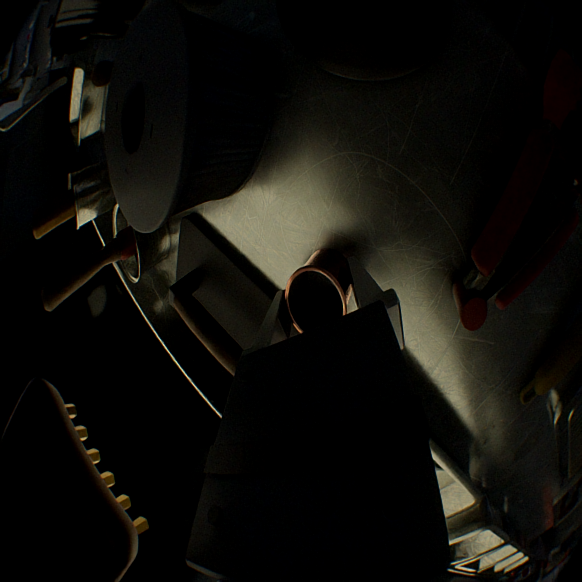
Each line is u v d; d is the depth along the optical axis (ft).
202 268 0.818
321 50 0.373
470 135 0.325
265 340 0.454
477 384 0.518
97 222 0.960
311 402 0.239
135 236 0.709
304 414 0.232
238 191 0.662
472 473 0.635
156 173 0.365
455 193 0.397
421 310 0.543
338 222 0.565
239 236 0.726
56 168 0.937
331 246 0.599
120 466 0.570
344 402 0.218
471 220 0.397
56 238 0.773
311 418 0.224
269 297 0.720
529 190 0.216
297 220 0.615
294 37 0.382
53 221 0.530
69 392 0.549
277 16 0.391
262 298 0.732
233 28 0.442
